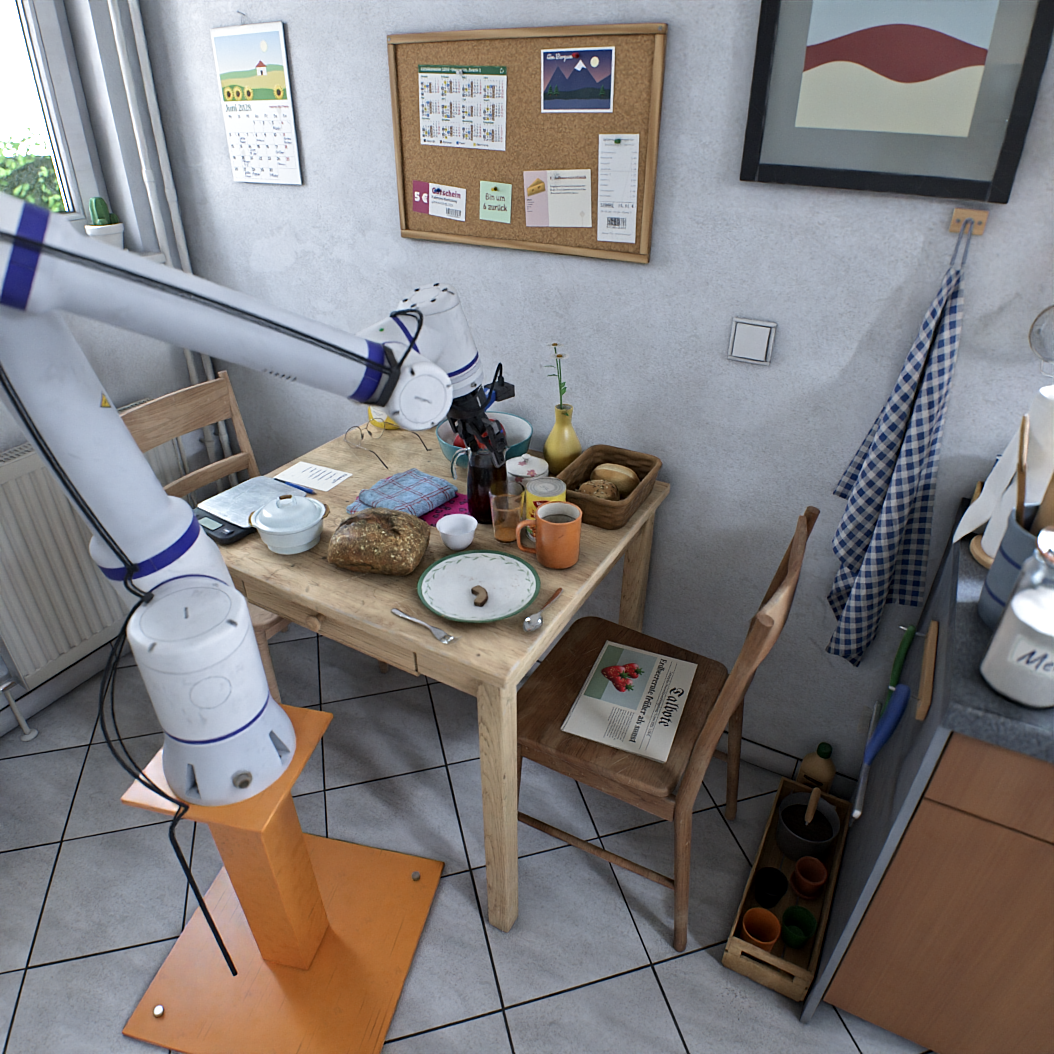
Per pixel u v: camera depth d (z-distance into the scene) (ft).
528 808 5.591
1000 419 3.906
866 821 4.203
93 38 5.294
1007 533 2.996
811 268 4.041
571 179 4.447
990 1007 3.415
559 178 4.481
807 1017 4.175
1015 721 2.642
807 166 3.751
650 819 5.510
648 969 4.518
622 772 4.093
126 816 5.434
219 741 3.246
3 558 5.456
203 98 5.617
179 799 3.381
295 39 4.965
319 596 3.884
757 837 5.369
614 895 4.964
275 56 5.079
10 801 5.504
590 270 4.707
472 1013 4.278
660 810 4.079
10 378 2.761
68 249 2.352
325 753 6.033
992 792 2.869
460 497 4.844
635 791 4.109
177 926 4.696
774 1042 4.131
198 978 4.367
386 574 4.036
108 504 3.172
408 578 4.040
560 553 4.061
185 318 2.637
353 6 4.639
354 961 4.499
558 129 4.342
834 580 4.785
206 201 6.123
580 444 5.107
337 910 4.795
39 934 4.593
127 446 3.188
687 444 4.945
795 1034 4.168
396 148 4.928
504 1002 4.337
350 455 5.412
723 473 4.911
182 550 3.432
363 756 6.014
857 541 4.316
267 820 3.295
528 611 3.793
